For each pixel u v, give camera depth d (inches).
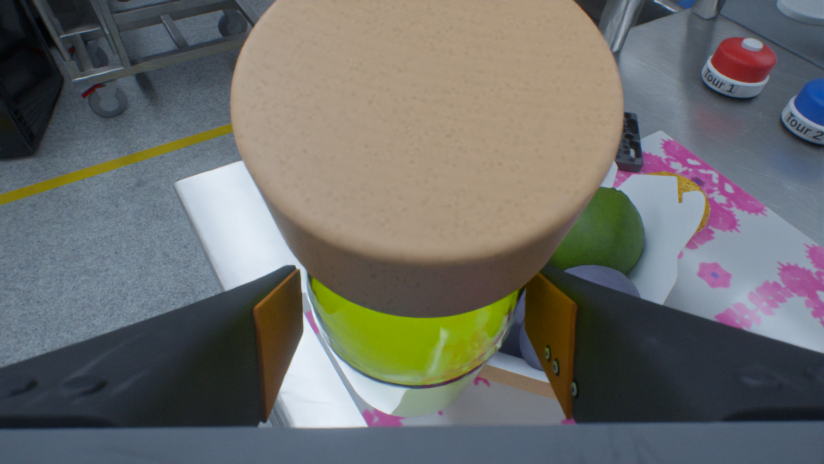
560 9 3.41
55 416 2.26
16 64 68.04
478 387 15.44
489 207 2.84
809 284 18.51
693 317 3.40
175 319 3.55
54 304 56.69
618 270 13.38
